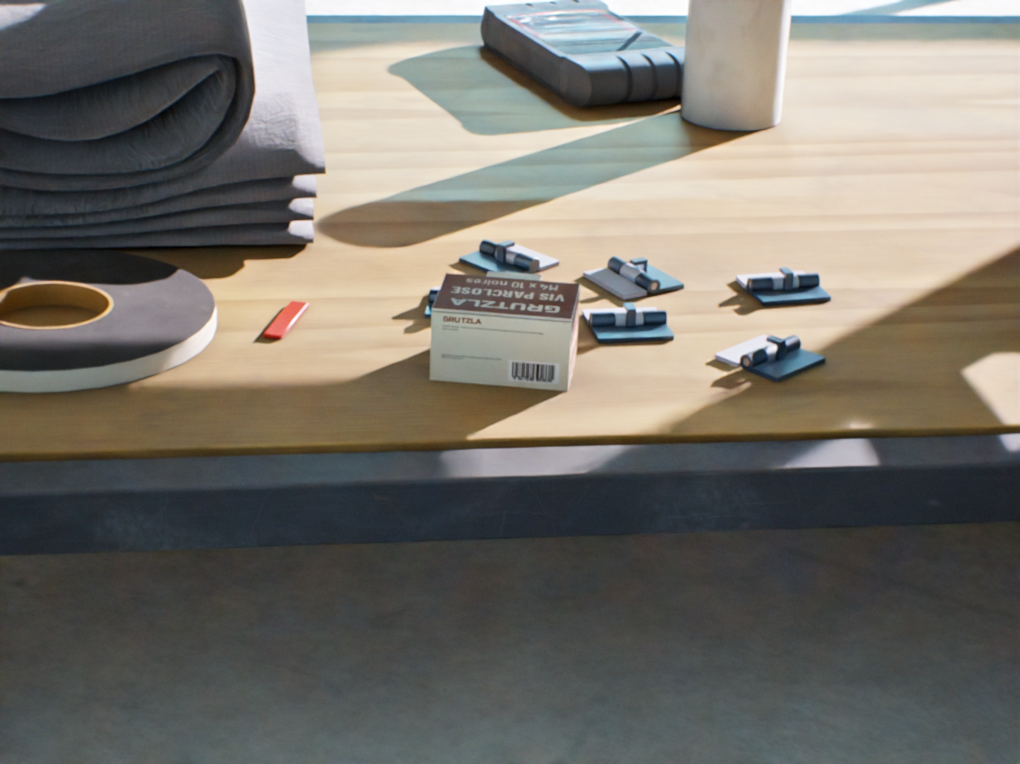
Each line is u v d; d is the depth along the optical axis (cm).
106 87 158.1
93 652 153.3
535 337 139.2
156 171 158.8
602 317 149.2
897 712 150.3
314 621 158.2
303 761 142.2
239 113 158.2
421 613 159.8
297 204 160.9
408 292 154.4
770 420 137.6
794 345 146.6
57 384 137.0
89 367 137.2
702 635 158.6
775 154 185.5
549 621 159.5
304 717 146.9
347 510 129.1
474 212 169.7
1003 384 144.0
